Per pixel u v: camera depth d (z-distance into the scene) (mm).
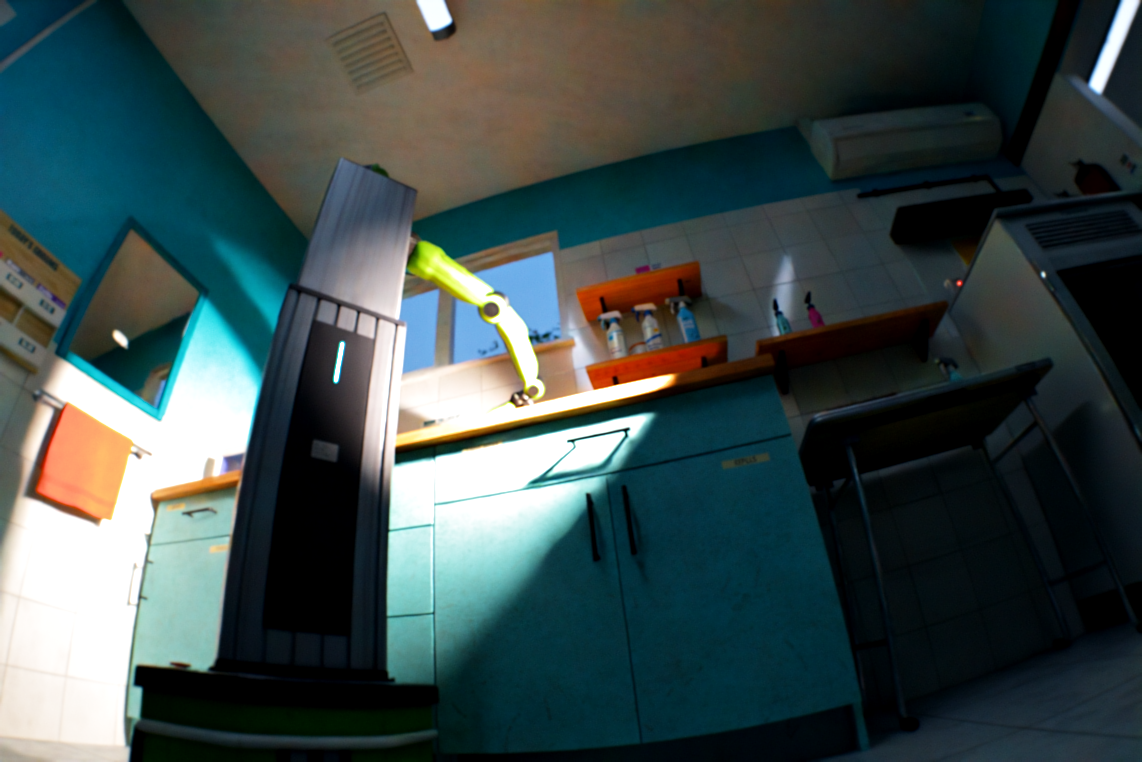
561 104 2359
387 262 1143
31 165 1133
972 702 885
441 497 1276
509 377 2137
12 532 985
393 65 2048
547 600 1087
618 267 2291
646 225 2383
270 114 2139
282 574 691
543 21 1982
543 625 1062
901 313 1614
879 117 2126
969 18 1885
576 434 1271
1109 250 1139
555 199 2643
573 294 2275
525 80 2227
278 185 2500
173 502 1522
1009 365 1433
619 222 2437
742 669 921
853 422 1209
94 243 1412
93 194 1405
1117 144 1366
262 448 765
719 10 1972
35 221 1163
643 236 2351
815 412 1736
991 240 1383
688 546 1072
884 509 1511
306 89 2074
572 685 985
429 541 1224
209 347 1974
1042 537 1299
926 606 1330
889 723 982
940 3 1842
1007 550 1322
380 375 978
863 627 1360
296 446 800
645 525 1118
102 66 1398
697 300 2097
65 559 1140
